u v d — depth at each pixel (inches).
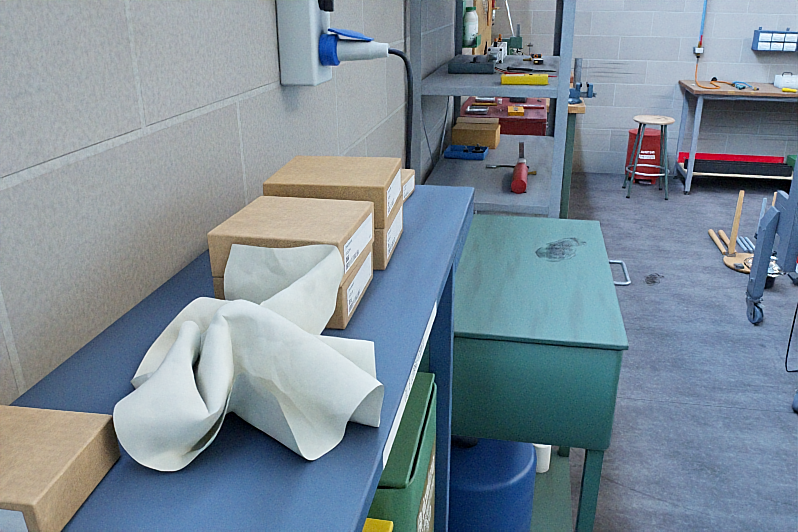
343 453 18.58
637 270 157.66
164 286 29.24
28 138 22.22
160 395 17.33
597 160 241.27
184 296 28.27
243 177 39.56
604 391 52.48
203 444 18.67
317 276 21.83
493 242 71.35
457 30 126.38
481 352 53.27
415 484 27.94
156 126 29.95
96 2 25.13
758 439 97.52
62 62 23.56
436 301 28.22
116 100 26.89
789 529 80.73
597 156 240.75
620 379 113.42
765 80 220.68
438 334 35.32
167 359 18.26
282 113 44.97
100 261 26.62
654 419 102.63
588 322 54.03
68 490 15.99
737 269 156.32
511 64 109.82
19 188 21.98
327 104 54.58
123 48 27.07
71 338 25.14
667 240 176.52
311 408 18.69
